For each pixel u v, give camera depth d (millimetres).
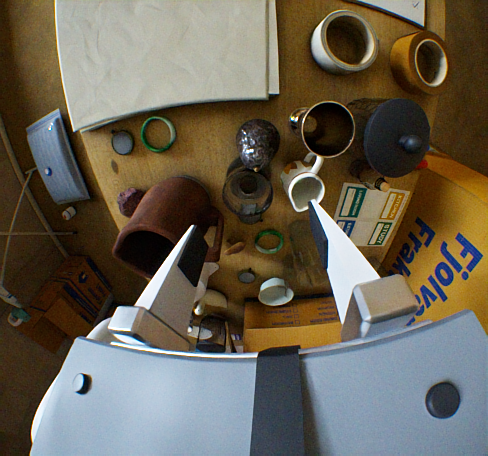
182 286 84
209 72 215
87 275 1512
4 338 674
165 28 167
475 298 258
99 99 220
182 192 274
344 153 313
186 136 299
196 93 233
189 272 90
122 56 183
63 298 1173
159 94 229
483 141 782
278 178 348
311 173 256
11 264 884
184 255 88
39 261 1191
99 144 292
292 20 180
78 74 185
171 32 172
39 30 377
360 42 181
